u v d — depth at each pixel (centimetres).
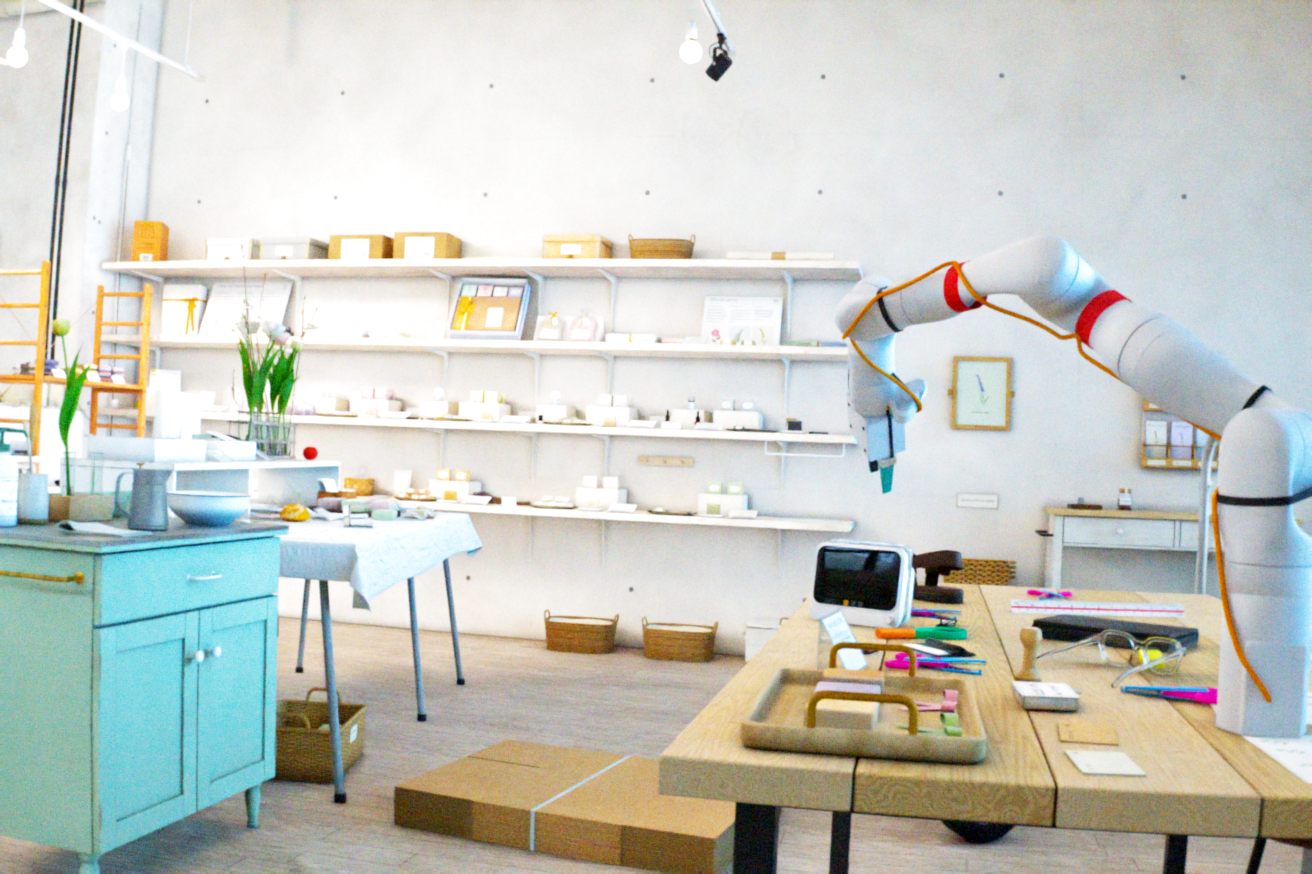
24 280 675.1
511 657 598.3
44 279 570.5
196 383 708.5
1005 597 249.5
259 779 305.2
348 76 692.9
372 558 361.7
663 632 610.6
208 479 411.2
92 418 659.8
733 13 644.3
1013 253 157.6
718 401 639.9
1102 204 600.0
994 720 127.1
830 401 627.2
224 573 288.3
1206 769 106.0
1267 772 104.8
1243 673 120.5
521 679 541.9
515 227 667.3
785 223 635.0
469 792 320.4
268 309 690.5
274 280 699.0
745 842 120.1
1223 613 124.7
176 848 288.5
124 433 708.8
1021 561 603.8
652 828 296.9
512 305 645.4
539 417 635.5
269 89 704.1
